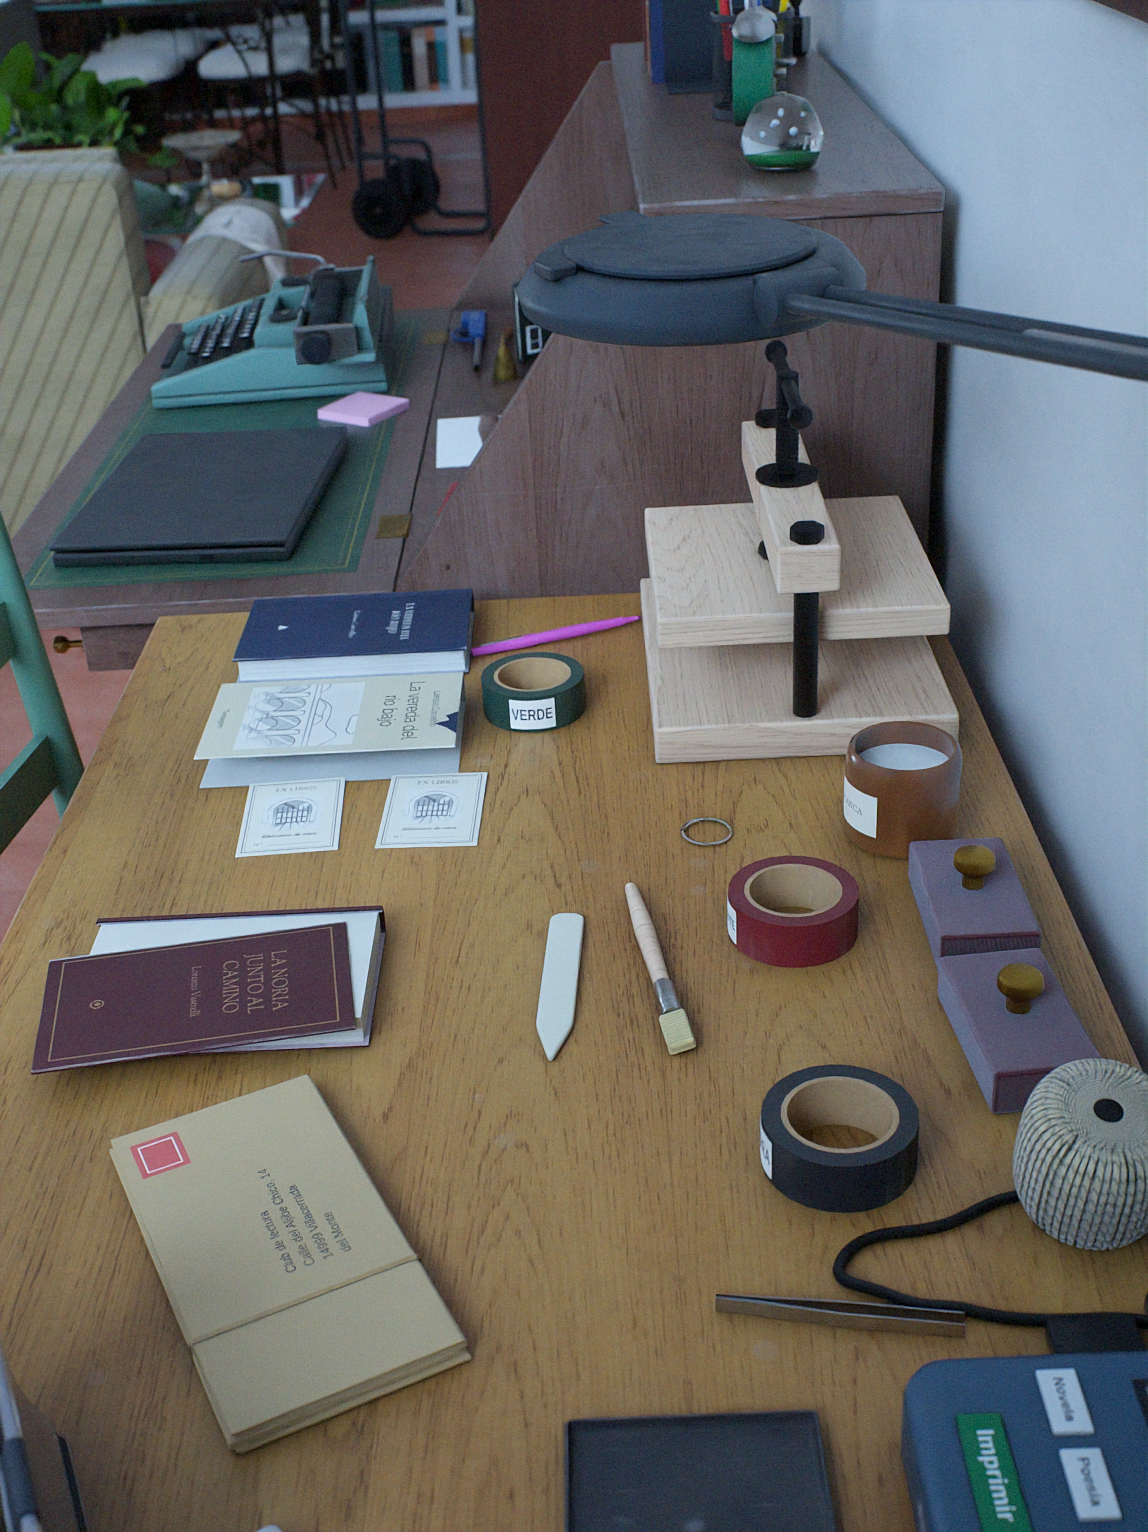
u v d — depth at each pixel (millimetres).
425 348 2316
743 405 1538
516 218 2420
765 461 1382
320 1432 790
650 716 1375
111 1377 824
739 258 946
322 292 2184
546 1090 988
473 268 5909
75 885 1203
